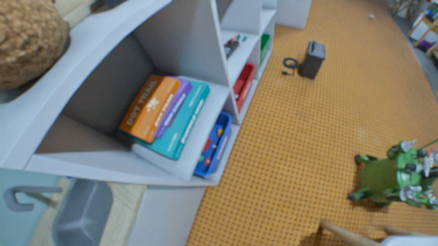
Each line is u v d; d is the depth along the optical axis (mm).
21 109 54
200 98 451
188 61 451
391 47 1459
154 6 139
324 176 757
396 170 436
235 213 658
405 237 222
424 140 863
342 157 808
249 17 608
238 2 548
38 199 160
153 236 291
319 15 1630
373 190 560
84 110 287
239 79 1014
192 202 539
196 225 612
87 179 258
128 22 116
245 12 588
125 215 215
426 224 564
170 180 292
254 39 670
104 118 365
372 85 1095
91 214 241
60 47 80
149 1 131
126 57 393
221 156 746
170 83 383
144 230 255
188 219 523
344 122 918
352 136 872
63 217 181
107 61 326
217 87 528
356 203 679
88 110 301
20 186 118
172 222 393
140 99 355
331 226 528
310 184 737
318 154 816
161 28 337
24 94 62
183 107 430
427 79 1244
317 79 1079
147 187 277
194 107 431
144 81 513
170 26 326
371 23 1733
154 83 382
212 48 372
